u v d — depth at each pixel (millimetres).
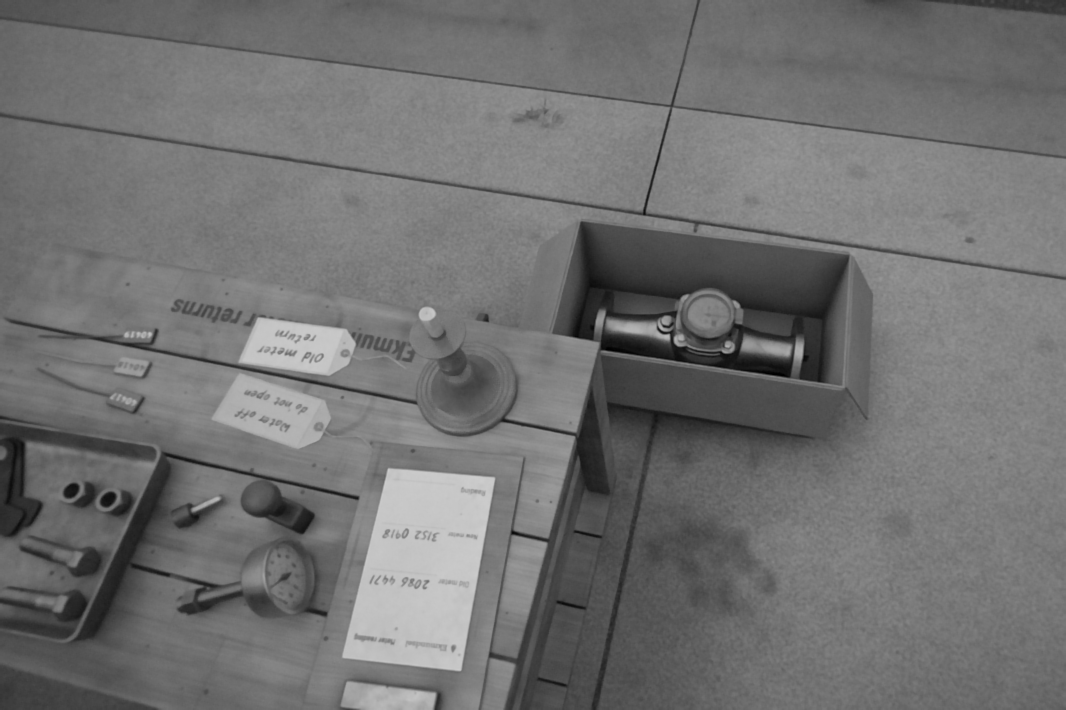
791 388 1028
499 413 726
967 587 1074
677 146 1487
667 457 1186
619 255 1225
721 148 1480
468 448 721
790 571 1097
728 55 1611
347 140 1532
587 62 1623
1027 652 1031
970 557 1092
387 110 1572
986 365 1230
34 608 656
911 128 1486
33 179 1526
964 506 1127
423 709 606
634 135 1507
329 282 1373
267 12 1754
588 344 766
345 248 1406
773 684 1029
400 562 669
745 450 1185
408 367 765
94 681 641
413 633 641
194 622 660
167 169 1519
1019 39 1585
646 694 1032
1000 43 1583
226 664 642
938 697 1011
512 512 686
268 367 773
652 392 1098
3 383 781
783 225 1379
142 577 680
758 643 1054
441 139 1523
